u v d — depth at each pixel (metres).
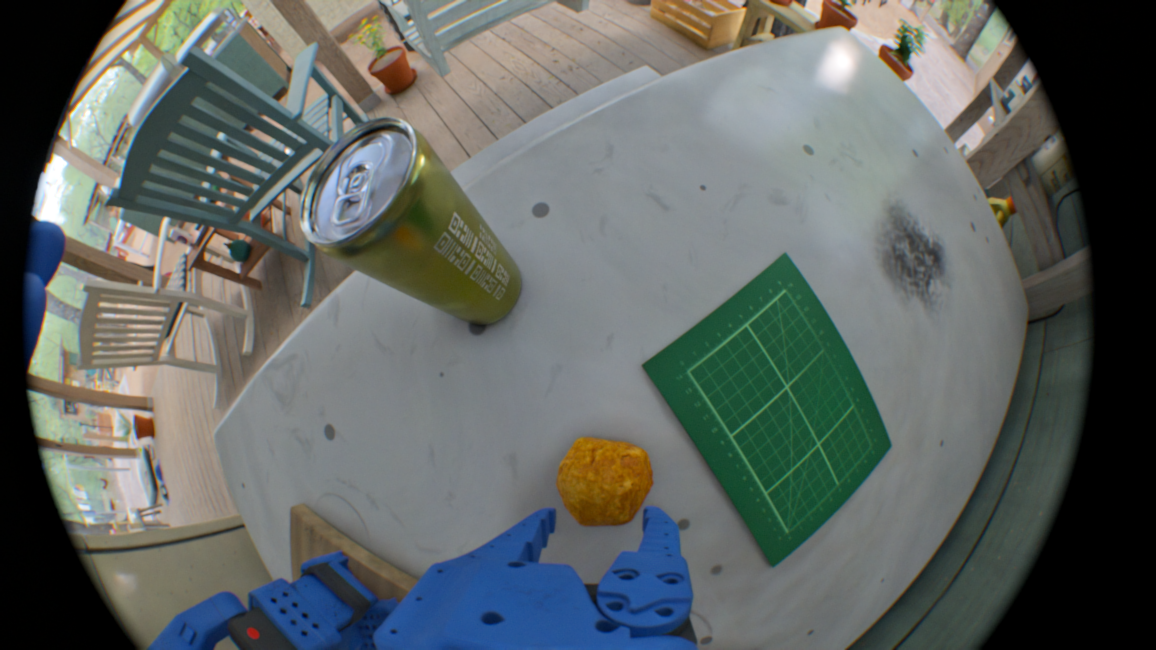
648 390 0.190
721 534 0.165
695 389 0.184
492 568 0.060
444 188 0.100
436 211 0.098
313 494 0.204
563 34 1.392
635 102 0.233
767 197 0.203
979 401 0.131
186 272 0.958
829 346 0.175
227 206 0.876
